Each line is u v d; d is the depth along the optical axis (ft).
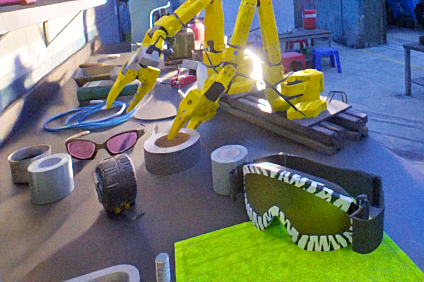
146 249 1.364
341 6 20.021
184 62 2.329
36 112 3.009
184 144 1.969
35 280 1.247
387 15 27.193
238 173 1.592
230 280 1.184
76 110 2.997
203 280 1.190
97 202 1.684
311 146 2.093
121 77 2.274
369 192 1.510
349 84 12.677
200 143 2.249
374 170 1.826
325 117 2.177
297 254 1.279
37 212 1.633
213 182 1.728
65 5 2.311
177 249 1.337
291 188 1.298
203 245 1.350
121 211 1.566
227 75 2.096
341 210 1.282
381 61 15.787
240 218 1.513
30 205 1.690
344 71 14.457
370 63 15.536
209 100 2.057
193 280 1.192
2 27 1.363
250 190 1.464
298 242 1.299
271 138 2.264
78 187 1.822
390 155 1.969
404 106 10.288
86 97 3.228
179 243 1.367
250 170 1.426
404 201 1.565
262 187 1.378
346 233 1.284
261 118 2.466
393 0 26.735
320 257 1.258
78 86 3.759
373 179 1.502
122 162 1.602
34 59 3.294
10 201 1.732
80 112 2.907
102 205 1.659
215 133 2.387
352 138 2.171
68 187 1.767
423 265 1.217
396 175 1.770
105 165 1.574
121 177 1.556
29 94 2.907
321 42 21.262
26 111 2.816
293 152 2.064
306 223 1.291
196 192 1.720
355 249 1.228
